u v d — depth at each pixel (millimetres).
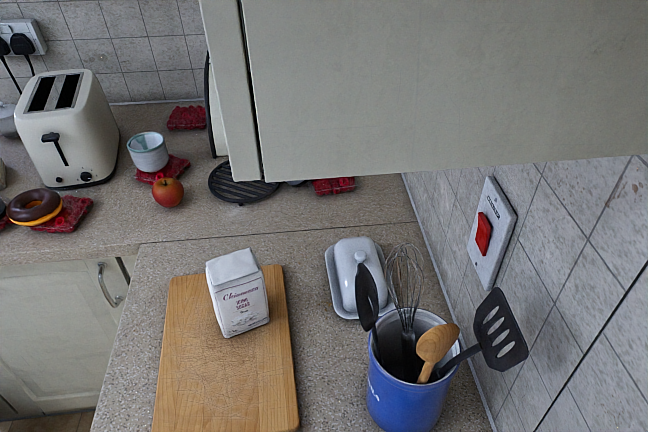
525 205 566
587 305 461
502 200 607
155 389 774
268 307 866
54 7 1255
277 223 1056
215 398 741
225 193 1135
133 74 1395
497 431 709
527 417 608
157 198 1059
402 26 240
